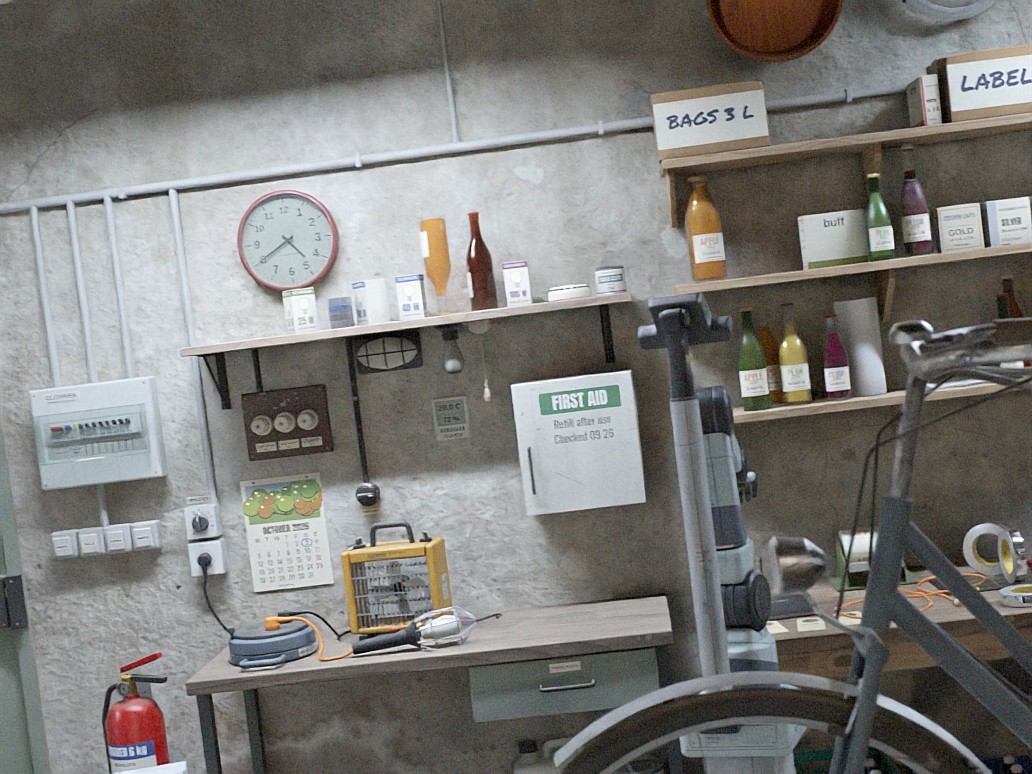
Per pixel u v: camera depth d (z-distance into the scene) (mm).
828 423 3860
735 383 3871
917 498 3854
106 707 3934
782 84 3826
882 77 3809
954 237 3663
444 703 3962
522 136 3851
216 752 3570
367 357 3851
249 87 3917
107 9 3932
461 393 3919
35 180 3967
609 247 3875
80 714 4030
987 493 3842
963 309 3823
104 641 4016
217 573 3940
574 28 3854
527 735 3952
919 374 1763
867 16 3804
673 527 3900
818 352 3853
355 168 3909
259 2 3905
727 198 3849
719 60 3834
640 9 3841
